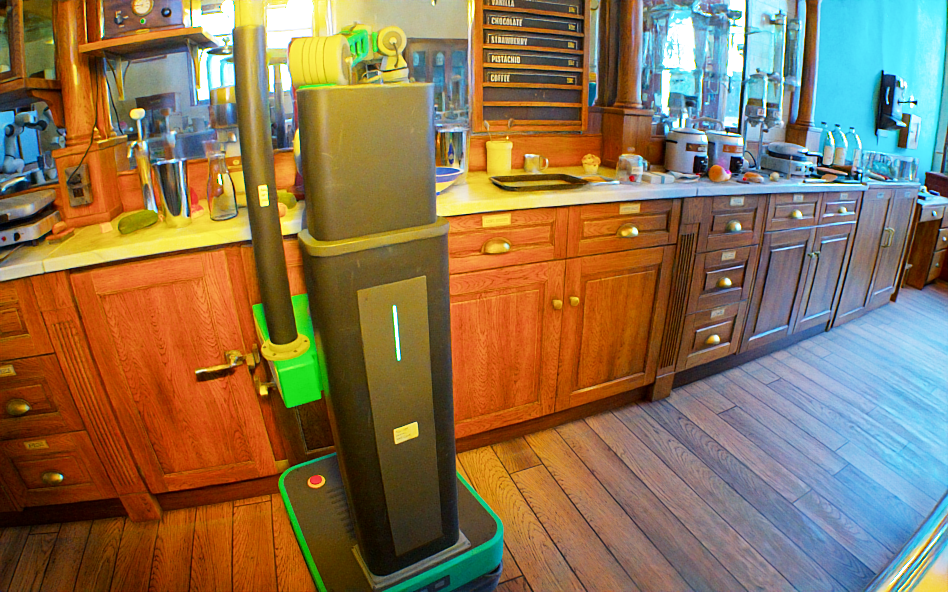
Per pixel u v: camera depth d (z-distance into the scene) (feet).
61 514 3.871
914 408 5.764
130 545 3.866
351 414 2.492
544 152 6.265
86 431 3.662
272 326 2.568
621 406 6.432
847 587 3.379
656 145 6.914
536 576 3.988
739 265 6.275
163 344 3.749
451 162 5.009
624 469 5.285
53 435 3.522
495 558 3.520
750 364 7.317
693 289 6.007
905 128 9.999
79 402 3.552
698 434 5.787
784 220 6.341
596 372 5.839
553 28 5.634
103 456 3.803
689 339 6.335
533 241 4.824
